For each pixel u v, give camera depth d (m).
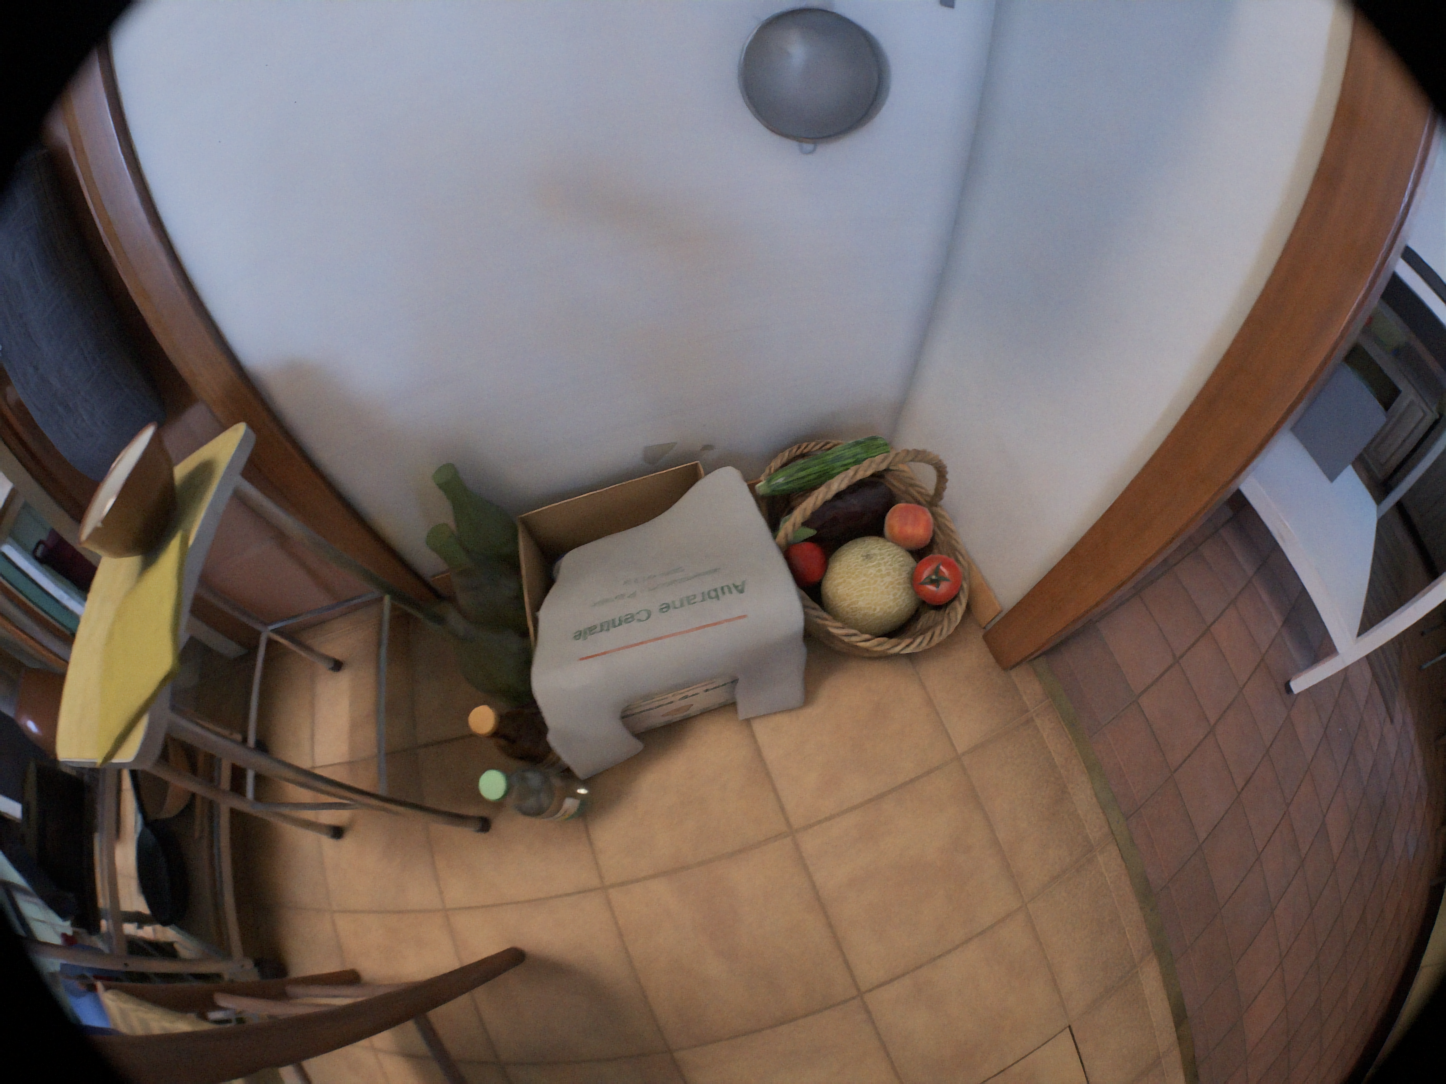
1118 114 0.187
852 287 0.508
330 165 0.190
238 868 0.370
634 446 0.613
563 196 0.319
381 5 0.095
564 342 0.449
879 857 0.502
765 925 0.457
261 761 0.215
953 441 0.635
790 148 0.341
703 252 0.417
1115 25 0.119
